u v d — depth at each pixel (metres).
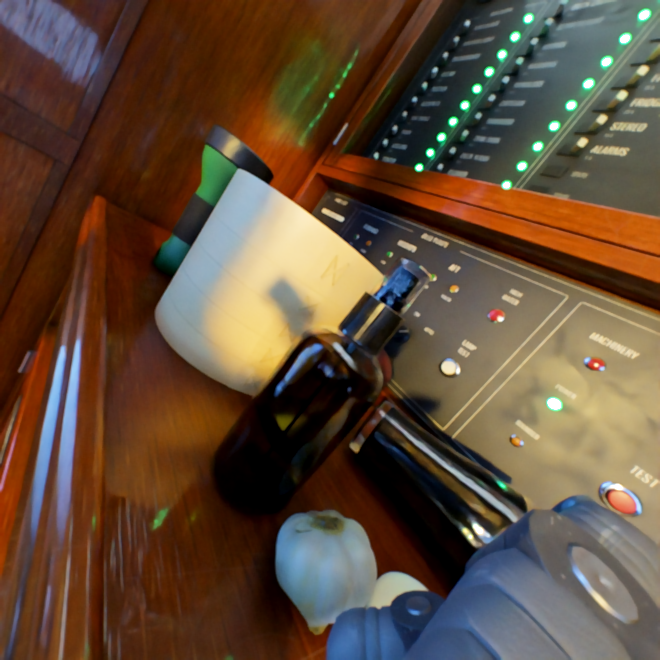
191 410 0.162
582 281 0.283
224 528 0.117
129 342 0.178
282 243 0.178
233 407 0.188
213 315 0.191
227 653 0.086
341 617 0.058
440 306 0.365
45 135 0.350
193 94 0.417
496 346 0.310
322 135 0.579
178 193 0.481
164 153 0.437
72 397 0.107
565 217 0.267
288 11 0.427
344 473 0.202
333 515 0.129
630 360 0.242
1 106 0.318
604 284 0.263
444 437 0.316
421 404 0.343
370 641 0.052
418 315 0.380
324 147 0.598
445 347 0.345
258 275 0.183
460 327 0.341
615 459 0.231
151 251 0.344
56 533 0.073
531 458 0.264
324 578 0.094
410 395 0.355
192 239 0.306
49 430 0.109
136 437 0.127
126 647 0.075
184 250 0.309
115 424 0.126
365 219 0.501
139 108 0.391
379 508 0.193
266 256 0.181
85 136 0.373
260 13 0.409
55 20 0.309
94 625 0.064
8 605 0.071
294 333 0.201
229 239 0.187
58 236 0.418
